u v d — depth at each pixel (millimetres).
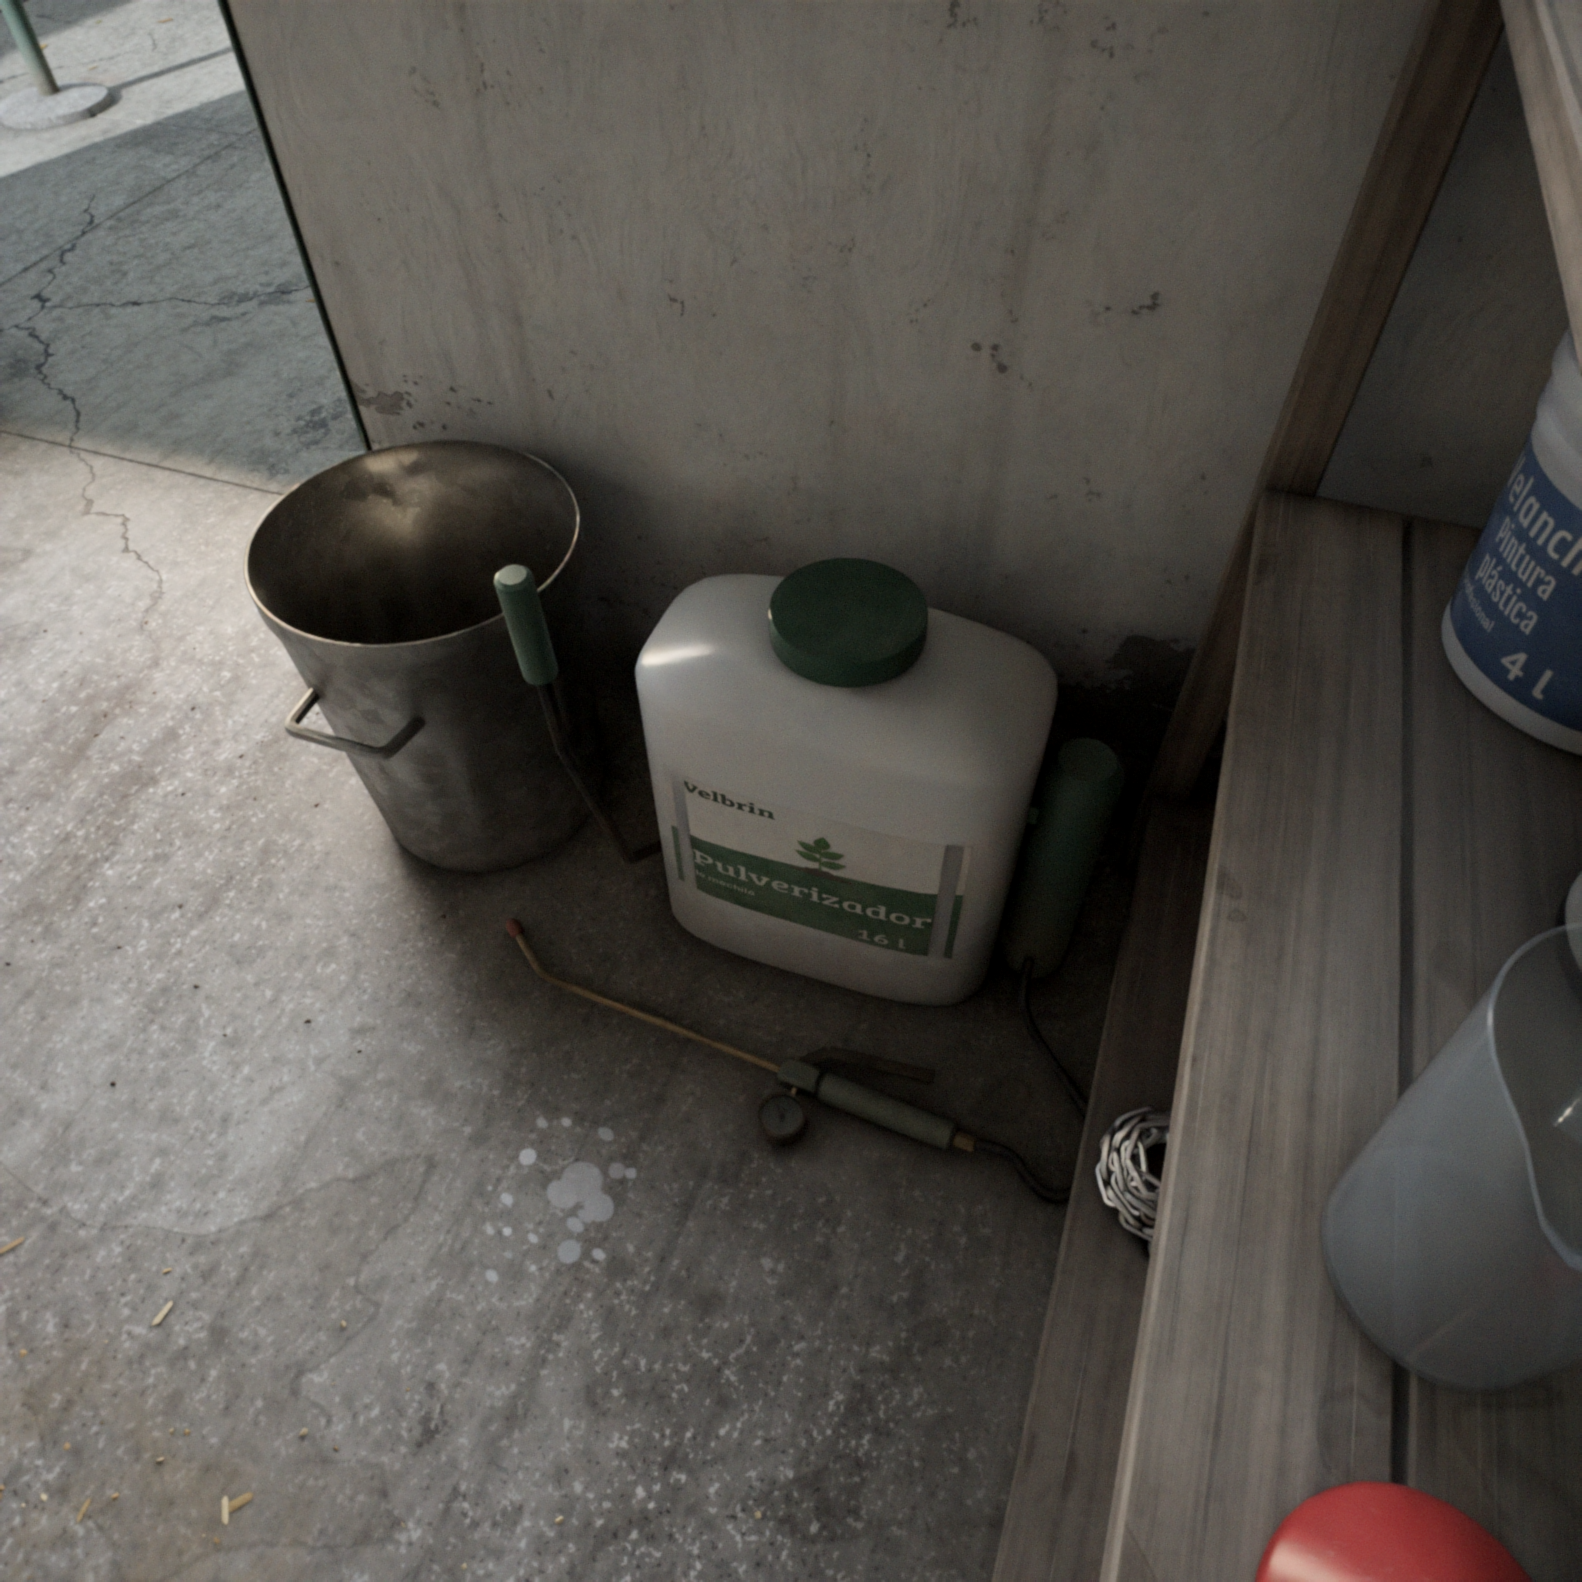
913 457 1017
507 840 1182
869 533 1097
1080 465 968
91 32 3018
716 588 955
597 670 1388
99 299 2044
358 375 1162
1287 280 803
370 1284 950
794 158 854
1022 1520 723
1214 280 820
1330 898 601
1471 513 882
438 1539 832
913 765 853
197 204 2301
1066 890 996
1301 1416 443
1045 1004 1122
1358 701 695
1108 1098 910
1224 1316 467
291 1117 1044
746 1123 1043
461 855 1189
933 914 989
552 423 1125
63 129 2573
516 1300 942
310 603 1117
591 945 1165
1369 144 725
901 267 890
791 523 1119
